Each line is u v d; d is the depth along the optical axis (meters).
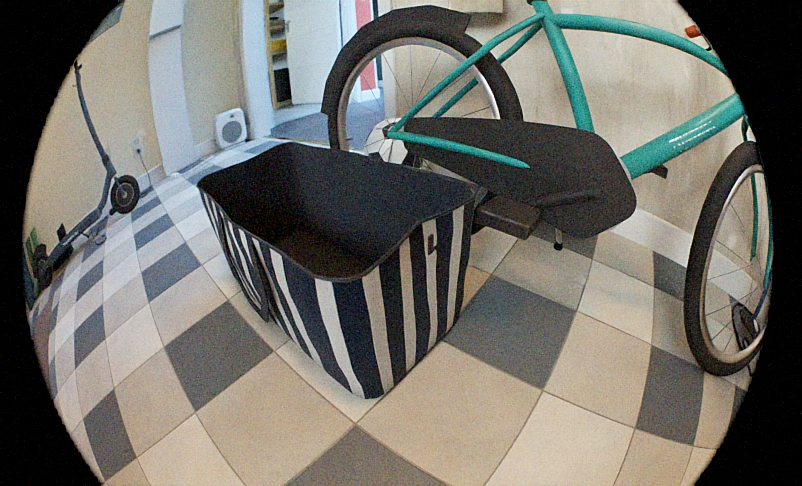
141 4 0.616
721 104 0.153
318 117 2.149
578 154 0.374
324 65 2.503
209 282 0.641
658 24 0.290
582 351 0.440
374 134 0.876
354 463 0.329
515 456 0.316
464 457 0.328
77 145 0.786
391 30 0.502
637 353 0.406
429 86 0.902
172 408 0.361
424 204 0.484
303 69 2.685
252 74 1.552
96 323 0.492
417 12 0.465
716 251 0.457
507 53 0.440
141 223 0.974
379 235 0.610
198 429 0.340
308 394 0.420
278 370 0.454
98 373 0.364
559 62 0.355
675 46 0.180
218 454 0.312
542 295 0.562
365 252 0.661
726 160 0.195
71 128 0.670
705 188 0.437
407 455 0.338
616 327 0.466
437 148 0.531
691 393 0.282
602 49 0.485
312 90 2.778
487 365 0.449
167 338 0.491
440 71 0.846
